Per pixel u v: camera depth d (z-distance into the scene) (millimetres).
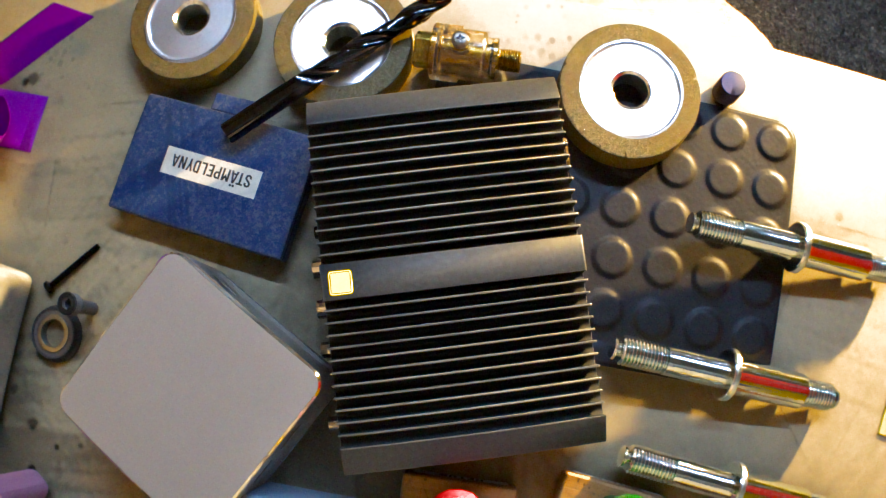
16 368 409
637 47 409
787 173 414
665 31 434
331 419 371
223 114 413
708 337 401
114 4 446
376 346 356
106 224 422
